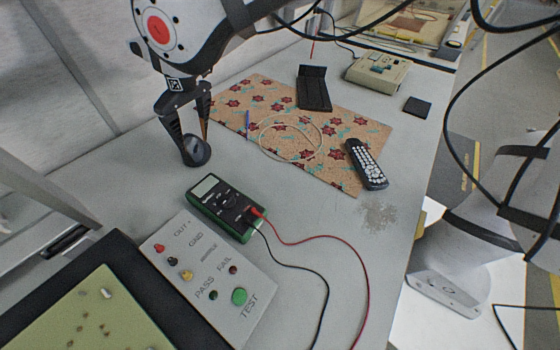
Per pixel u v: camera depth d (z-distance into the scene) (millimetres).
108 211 428
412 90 826
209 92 446
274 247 398
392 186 509
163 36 192
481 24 225
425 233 492
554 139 260
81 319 259
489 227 375
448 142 347
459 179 1718
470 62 3368
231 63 813
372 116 696
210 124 625
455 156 347
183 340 259
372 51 933
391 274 378
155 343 249
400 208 469
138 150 542
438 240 450
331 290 356
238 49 808
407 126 670
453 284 464
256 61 933
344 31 1256
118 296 277
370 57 882
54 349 241
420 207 474
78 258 313
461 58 3459
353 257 394
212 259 311
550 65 3465
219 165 523
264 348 303
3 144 413
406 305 495
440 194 1608
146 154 534
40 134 451
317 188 493
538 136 339
